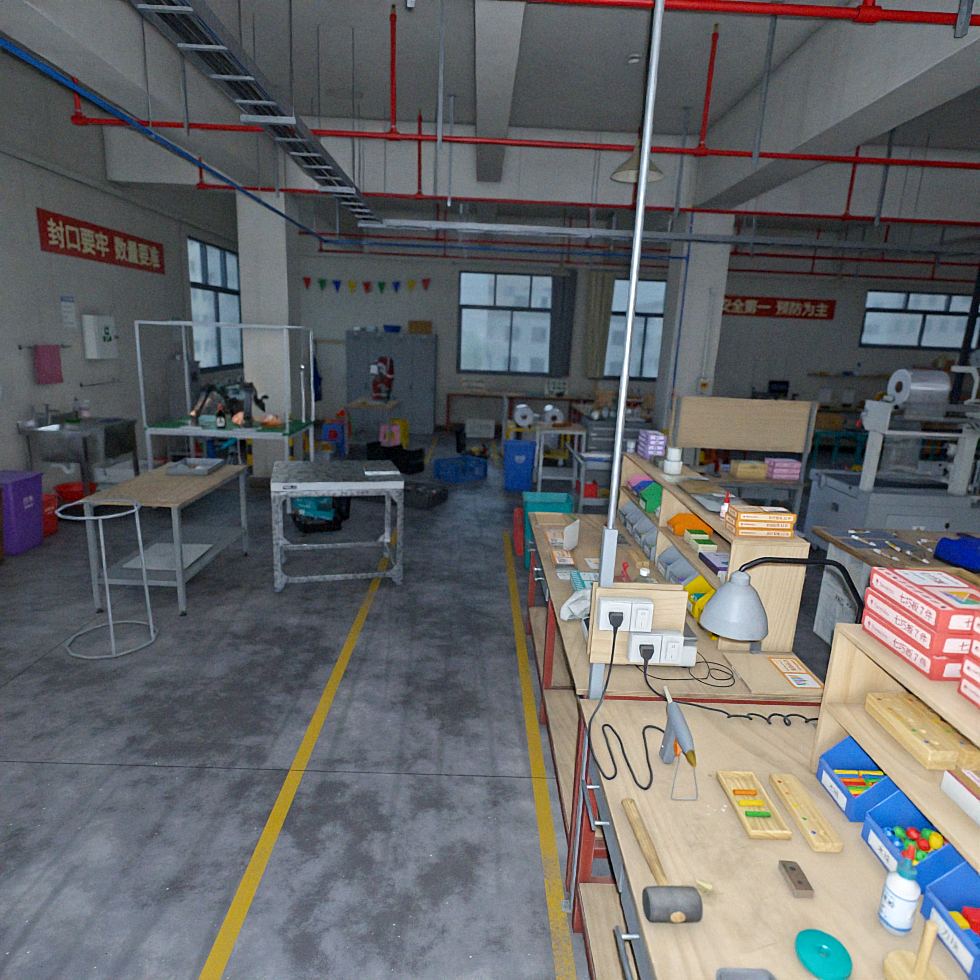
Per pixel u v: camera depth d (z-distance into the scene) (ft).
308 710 10.152
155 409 25.472
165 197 25.599
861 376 39.038
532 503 16.167
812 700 6.368
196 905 6.664
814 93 14.025
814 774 5.199
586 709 5.973
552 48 15.492
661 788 4.956
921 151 21.623
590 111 19.629
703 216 21.970
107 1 11.593
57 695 10.255
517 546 17.708
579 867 6.348
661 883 3.949
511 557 17.626
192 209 28.011
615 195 21.857
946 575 4.664
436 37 15.188
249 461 23.679
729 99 18.187
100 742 9.162
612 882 6.460
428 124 21.274
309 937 6.369
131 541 17.556
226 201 31.669
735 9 7.839
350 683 10.983
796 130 14.775
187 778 8.516
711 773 5.156
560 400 37.347
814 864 4.288
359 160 20.344
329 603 14.151
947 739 4.432
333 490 14.363
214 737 9.386
